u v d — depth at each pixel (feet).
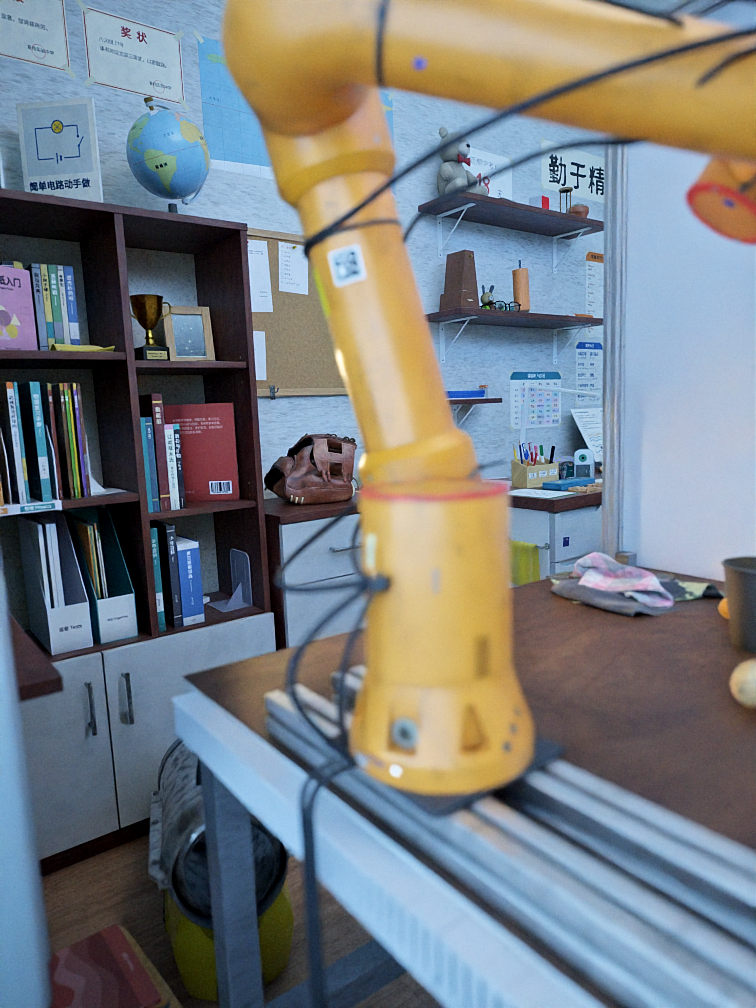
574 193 9.643
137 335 6.110
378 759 1.658
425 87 1.585
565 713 2.319
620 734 2.158
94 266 5.507
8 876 1.775
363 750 1.703
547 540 6.985
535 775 1.695
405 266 2.034
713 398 3.818
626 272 4.155
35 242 5.555
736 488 3.773
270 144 1.993
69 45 5.646
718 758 1.991
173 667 5.506
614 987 1.206
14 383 4.718
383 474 2.046
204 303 6.293
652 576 3.672
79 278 5.779
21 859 1.797
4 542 5.615
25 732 4.878
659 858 1.403
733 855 1.370
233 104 6.531
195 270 6.365
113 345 5.356
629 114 1.519
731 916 1.314
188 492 6.024
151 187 5.493
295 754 2.115
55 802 5.046
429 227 8.120
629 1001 1.183
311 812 1.622
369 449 2.121
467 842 1.489
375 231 1.975
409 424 2.031
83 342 5.843
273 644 6.050
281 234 6.897
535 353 9.456
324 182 1.954
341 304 2.021
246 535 6.163
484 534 1.595
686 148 1.579
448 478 2.025
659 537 4.184
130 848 5.500
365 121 1.924
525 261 9.169
